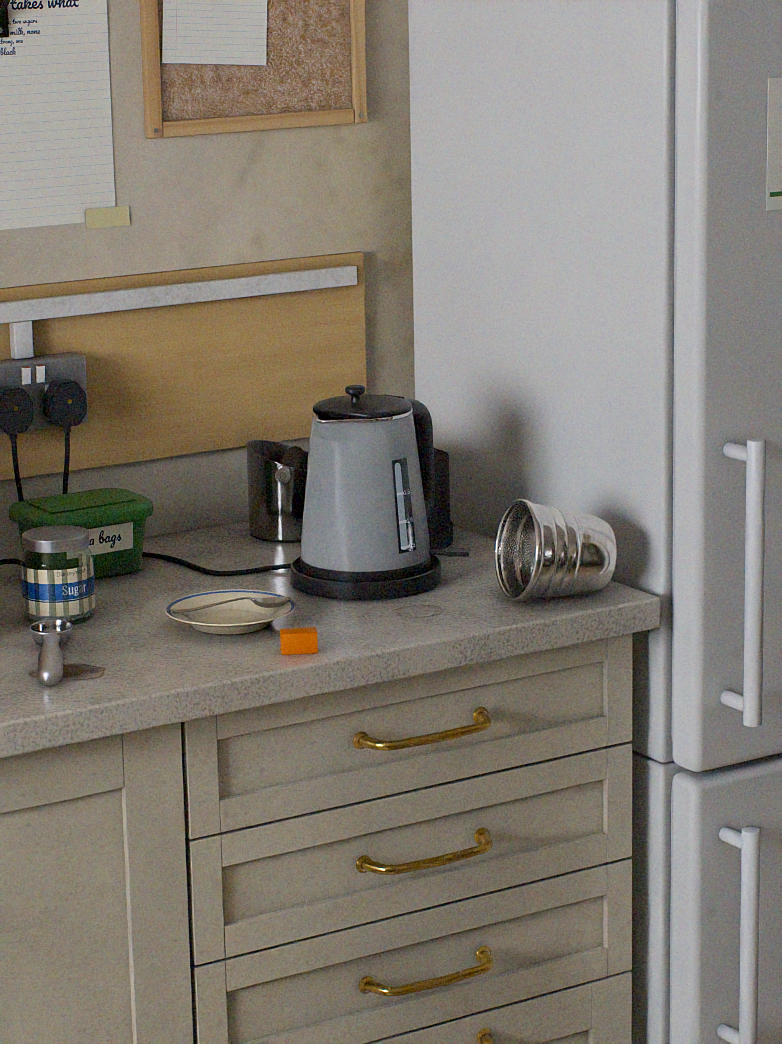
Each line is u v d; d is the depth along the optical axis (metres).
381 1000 3.082
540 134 3.238
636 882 3.287
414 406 3.233
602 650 3.143
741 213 3.023
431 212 3.475
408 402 3.167
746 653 3.088
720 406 3.061
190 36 3.349
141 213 3.372
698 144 2.979
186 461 3.475
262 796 2.933
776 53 3.005
